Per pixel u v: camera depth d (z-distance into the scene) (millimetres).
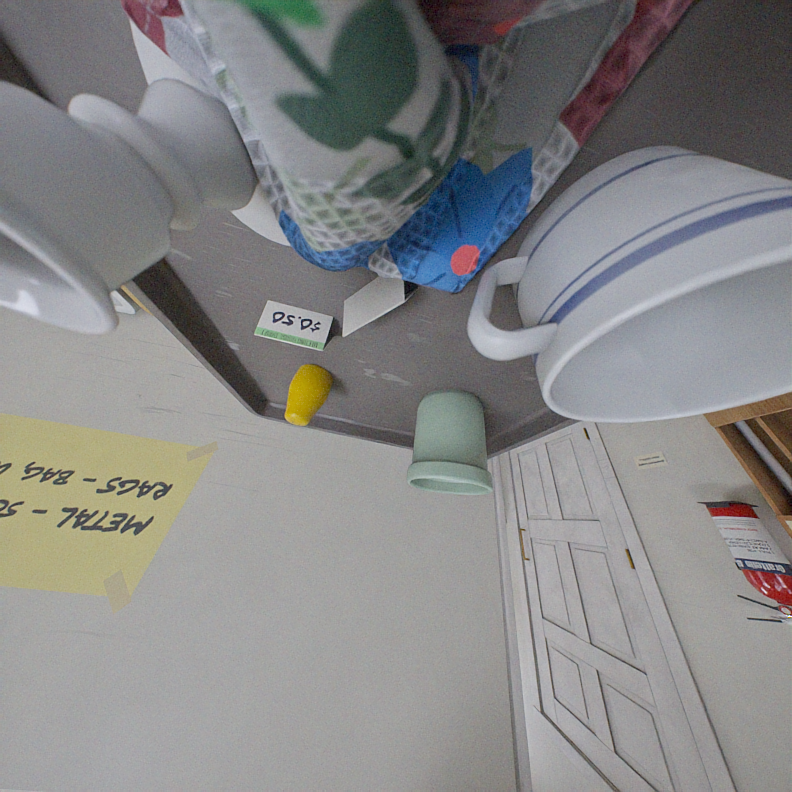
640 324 111
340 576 301
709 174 58
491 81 73
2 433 296
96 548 261
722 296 83
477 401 250
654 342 103
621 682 989
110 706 208
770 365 70
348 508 347
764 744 638
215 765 205
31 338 371
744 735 672
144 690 218
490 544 365
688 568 874
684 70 68
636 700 934
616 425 1276
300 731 226
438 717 252
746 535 700
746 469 714
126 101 91
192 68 66
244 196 82
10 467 280
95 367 370
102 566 254
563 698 1214
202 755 206
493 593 330
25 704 198
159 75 79
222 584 271
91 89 90
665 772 807
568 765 1103
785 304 66
